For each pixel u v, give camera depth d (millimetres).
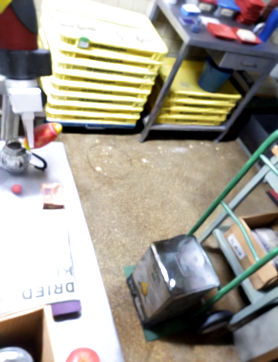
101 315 680
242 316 1587
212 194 2268
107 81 1927
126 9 2116
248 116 2817
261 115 2719
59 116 2007
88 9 1978
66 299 648
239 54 2034
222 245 1688
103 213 1831
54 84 1832
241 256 1632
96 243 1690
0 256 673
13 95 658
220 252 1946
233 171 2533
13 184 814
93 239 1700
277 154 1352
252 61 2119
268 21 2121
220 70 2455
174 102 2198
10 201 780
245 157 2722
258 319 1463
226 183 2404
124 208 1908
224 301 1736
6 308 606
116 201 1922
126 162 2175
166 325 1533
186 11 2010
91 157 2091
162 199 2065
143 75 1983
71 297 654
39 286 637
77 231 788
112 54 1796
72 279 671
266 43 2196
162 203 2042
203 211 2124
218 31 2024
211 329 1508
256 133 2622
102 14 1979
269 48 2150
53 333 489
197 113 2383
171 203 2070
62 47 1670
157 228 1896
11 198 786
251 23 2299
